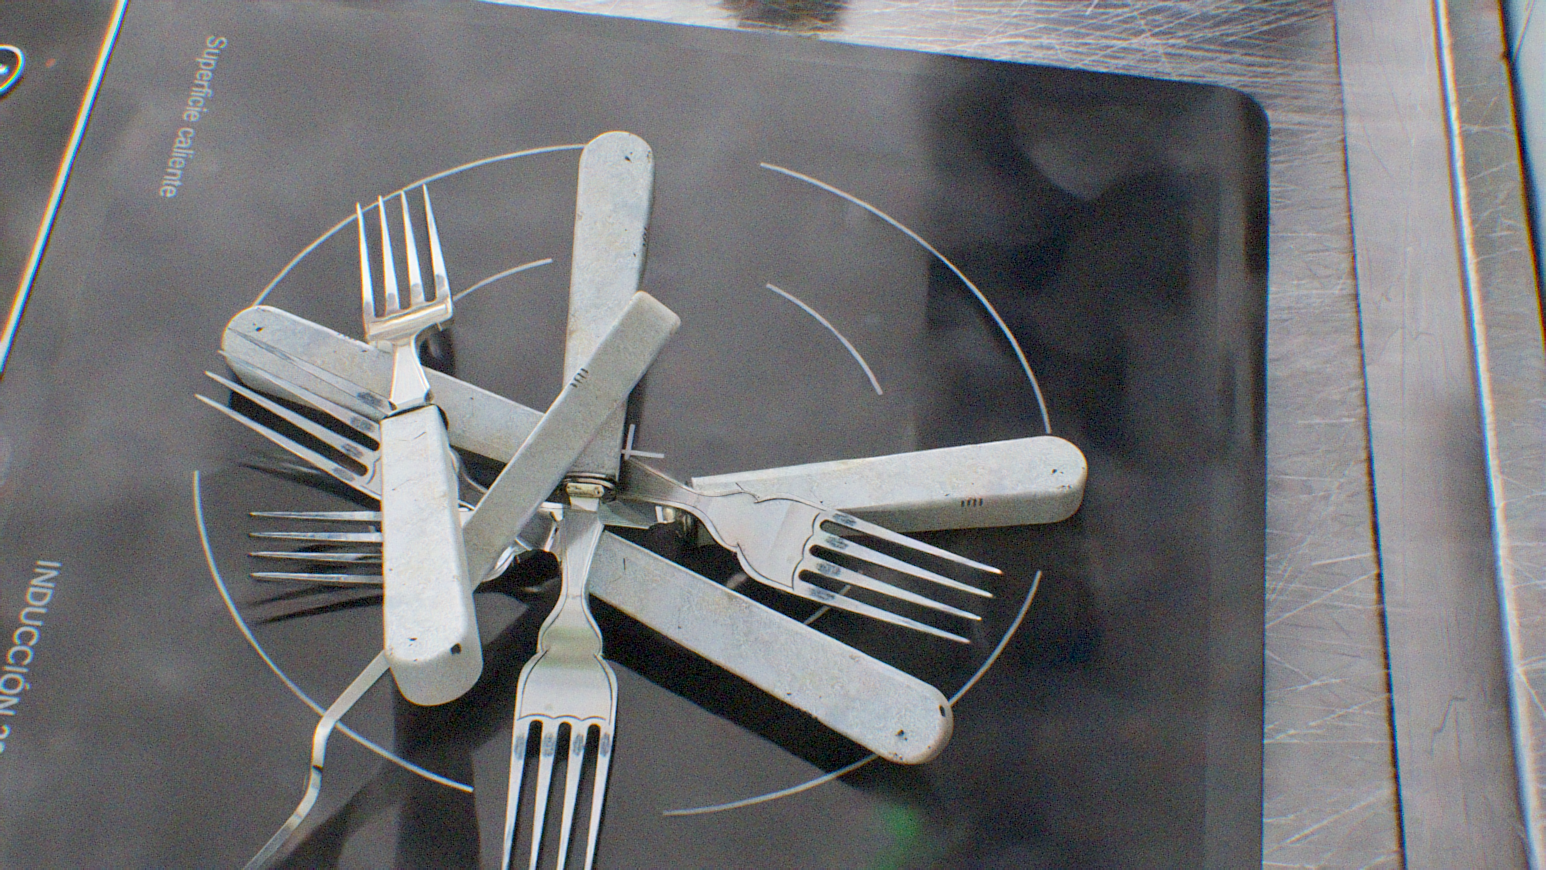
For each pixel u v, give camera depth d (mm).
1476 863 683
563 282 775
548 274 776
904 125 814
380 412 731
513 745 682
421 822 677
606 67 822
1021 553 730
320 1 832
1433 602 744
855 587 722
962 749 695
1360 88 885
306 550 720
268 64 817
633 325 702
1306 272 874
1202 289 784
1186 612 722
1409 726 760
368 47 822
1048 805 688
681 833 678
